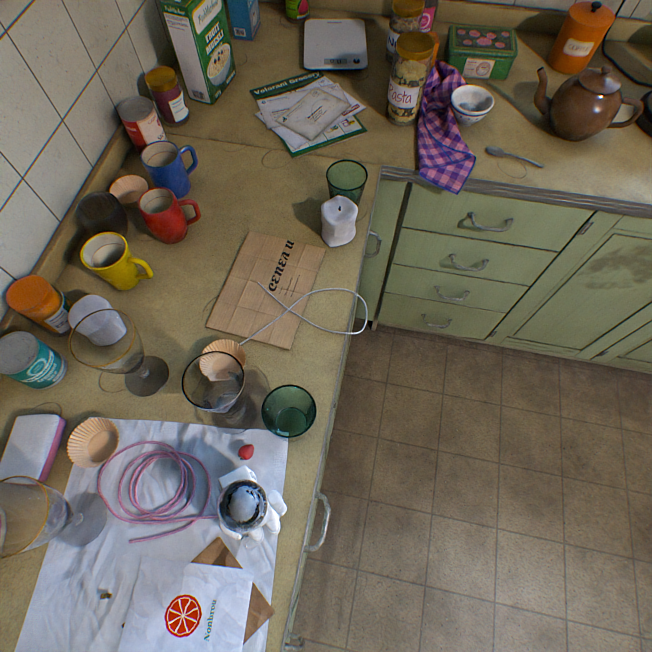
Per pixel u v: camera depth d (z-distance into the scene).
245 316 0.779
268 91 1.053
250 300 0.794
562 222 1.001
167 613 0.582
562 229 1.020
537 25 1.137
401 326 1.755
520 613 1.337
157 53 1.026
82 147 0.838
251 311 0.784
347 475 1.522
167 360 0.747
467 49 1.016
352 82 1.070
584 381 1.667
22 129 0.697
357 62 1.071
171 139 0.987
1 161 0.671
